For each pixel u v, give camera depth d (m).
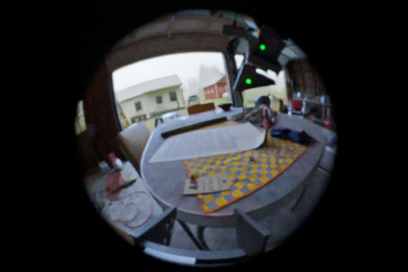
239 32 0.121
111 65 1.278
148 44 1.358
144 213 0.837
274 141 0.341
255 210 0.143
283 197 0.145
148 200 1.023
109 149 1.997
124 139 0.502
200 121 0.688
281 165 0.224
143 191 1.168
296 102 1.673
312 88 2.609
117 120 1.856
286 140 0.329
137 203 0.964
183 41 1.618
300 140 0.278
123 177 1.332
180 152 0.390
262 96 1.933
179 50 1.807
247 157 0.292
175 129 0.628
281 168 0.214
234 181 0.218
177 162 0.332
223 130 0.540
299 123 0.462
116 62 1.308
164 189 0.224
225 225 0.163
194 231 0.664
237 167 0.260
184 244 0.540
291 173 0.189
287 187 0.160
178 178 0.259
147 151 0.451
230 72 2.402
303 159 0.213
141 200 1.016
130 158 0.527
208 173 0.260
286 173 0.195
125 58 1.367
